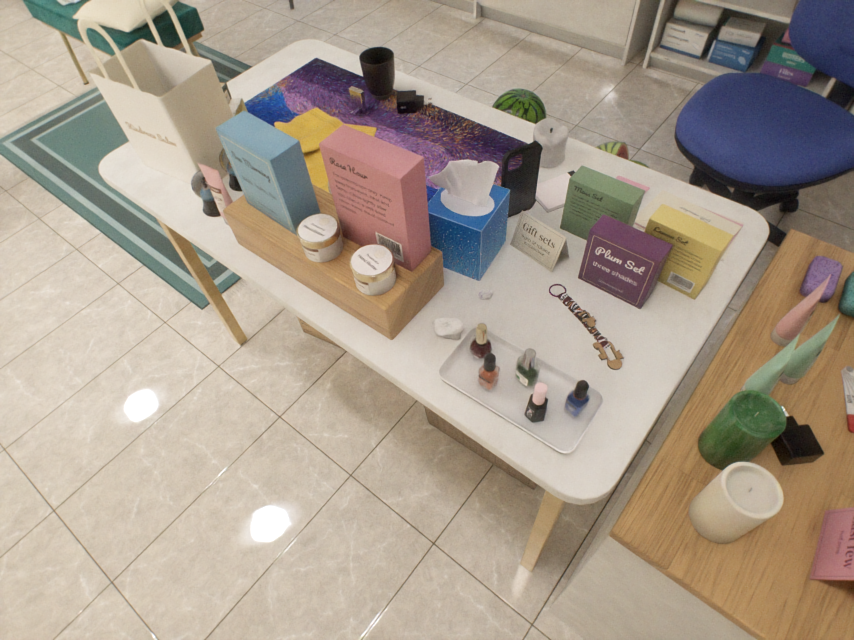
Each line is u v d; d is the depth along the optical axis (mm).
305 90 1374
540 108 2205
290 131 1249
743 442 691
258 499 1537
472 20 3051
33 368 1850
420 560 1416
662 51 2599
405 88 1353
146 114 1062
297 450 1616
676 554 705
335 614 1355
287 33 3097
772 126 1571
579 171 953
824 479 748
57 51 3144
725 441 714
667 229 867
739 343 881
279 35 3090
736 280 943
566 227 1028
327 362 1790
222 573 1428
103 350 1876
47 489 1594
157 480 1589
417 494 1517
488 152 1186
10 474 1629
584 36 2770
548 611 1330
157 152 1158
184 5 2386
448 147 1205
